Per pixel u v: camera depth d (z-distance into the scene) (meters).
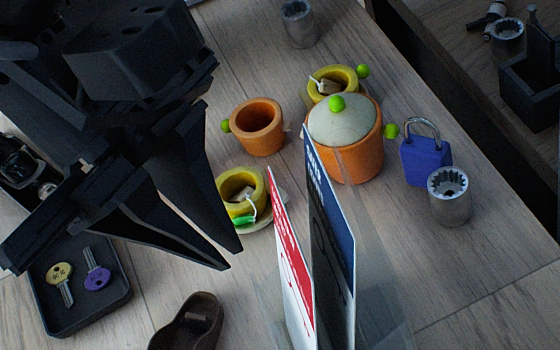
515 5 0.934
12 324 0.774
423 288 0.680
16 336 0.764
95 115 0.380
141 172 0.385
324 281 0.582
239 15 0.963
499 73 0.827
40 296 0.769
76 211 0.390
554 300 0.642
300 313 0.562
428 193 0.736
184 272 0.756
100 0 0.768
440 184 0.705
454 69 0.926
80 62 0.333
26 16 0.346
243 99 0.875
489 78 0.878
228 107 0.873
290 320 0.643
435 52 0.964
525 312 0.643
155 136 0.415
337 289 0.535
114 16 0.348
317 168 0.493
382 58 0.856
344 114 0.708
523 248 0.677
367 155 0.723
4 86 0.377
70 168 0.392
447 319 0.657
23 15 0.344
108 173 0.381
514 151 1.056
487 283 0.667
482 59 0.898
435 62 1.197
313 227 0.567
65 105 0.356
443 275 0.682
